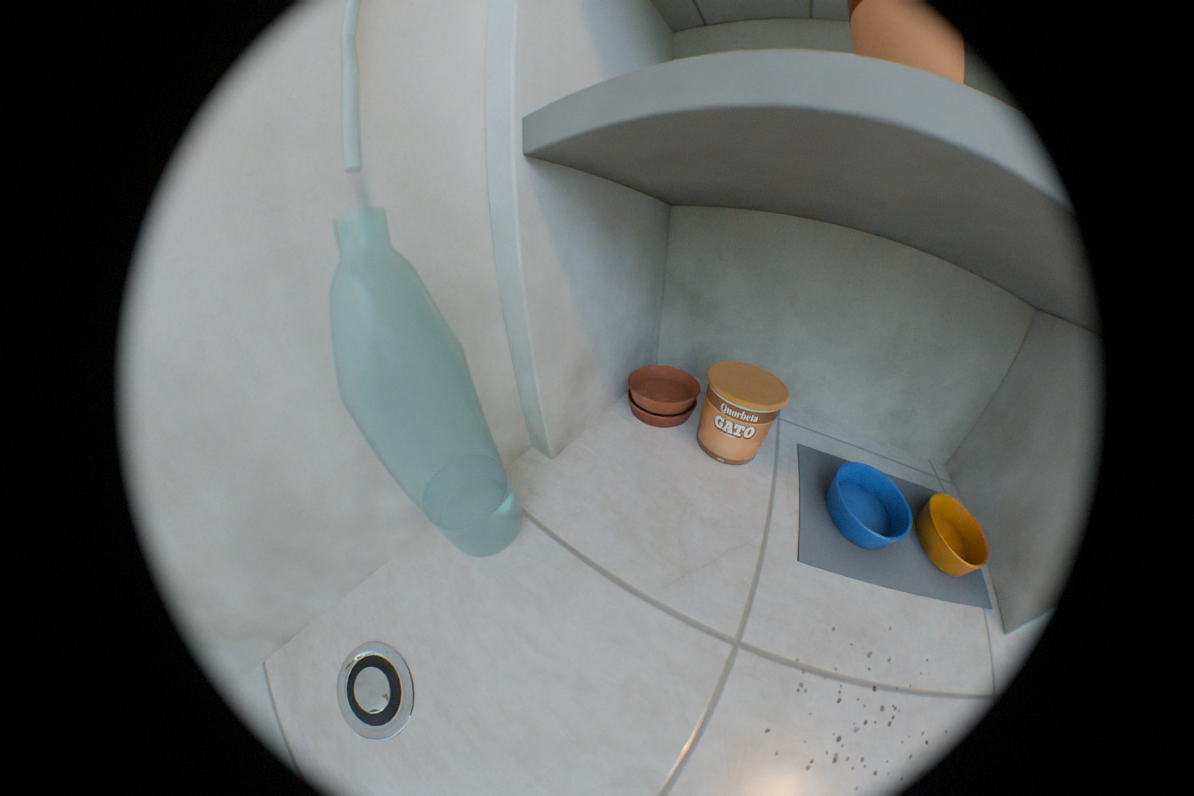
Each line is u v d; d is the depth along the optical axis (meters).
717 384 0.321
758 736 0.079
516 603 0.197
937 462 0.289
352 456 0.163
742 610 0.186
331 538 0.144
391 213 0.137
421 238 0.168
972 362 0.197
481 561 0.231
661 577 0.227
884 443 0.366
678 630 0.177
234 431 0.068
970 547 0.123
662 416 0.460
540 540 0.262
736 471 0.350
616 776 0.066
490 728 0.091
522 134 0.157
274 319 0.087
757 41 0.169
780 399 0.294
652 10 0.159
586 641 0.171
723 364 0.378
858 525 0.206
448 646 0.146
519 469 0.355
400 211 0.142
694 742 0.087
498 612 0.186
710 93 0.084
